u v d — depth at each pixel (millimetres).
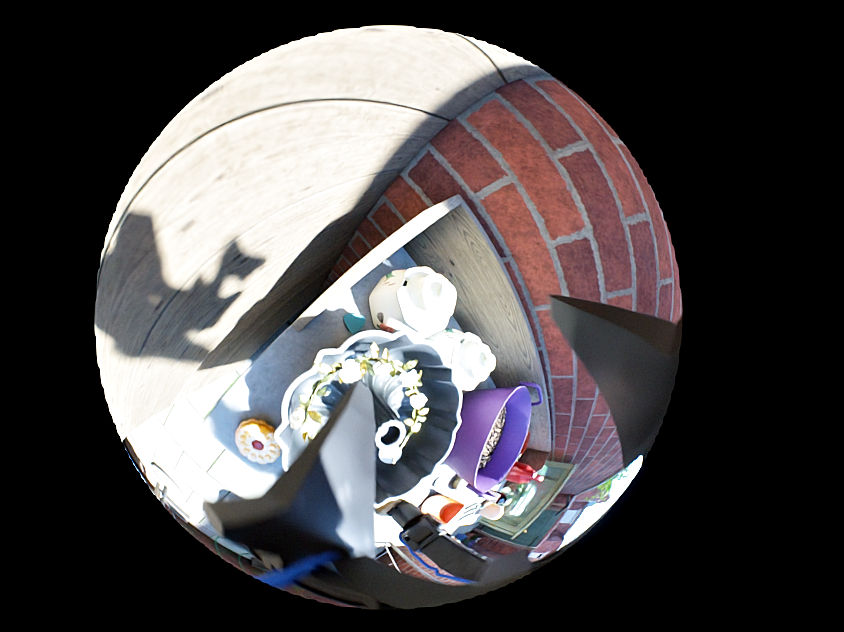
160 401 112
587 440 297
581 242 144
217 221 86
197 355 209
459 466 261
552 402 370
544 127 68
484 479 282
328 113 66
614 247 97
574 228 141
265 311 433
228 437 163
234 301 224
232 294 202
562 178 109
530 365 325
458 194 222
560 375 305
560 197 130
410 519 205
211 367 331
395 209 335
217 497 411
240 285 205
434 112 111
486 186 198
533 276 241
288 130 62
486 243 238
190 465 397
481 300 318
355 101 66
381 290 267
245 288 226
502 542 924
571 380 283
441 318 238
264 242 174
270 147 67
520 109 68
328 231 309
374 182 239
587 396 255
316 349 256
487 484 263
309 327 255
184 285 96
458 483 337
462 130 149
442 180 234
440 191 251
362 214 355
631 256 72
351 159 145
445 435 254
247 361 846
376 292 275
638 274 68
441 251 305
